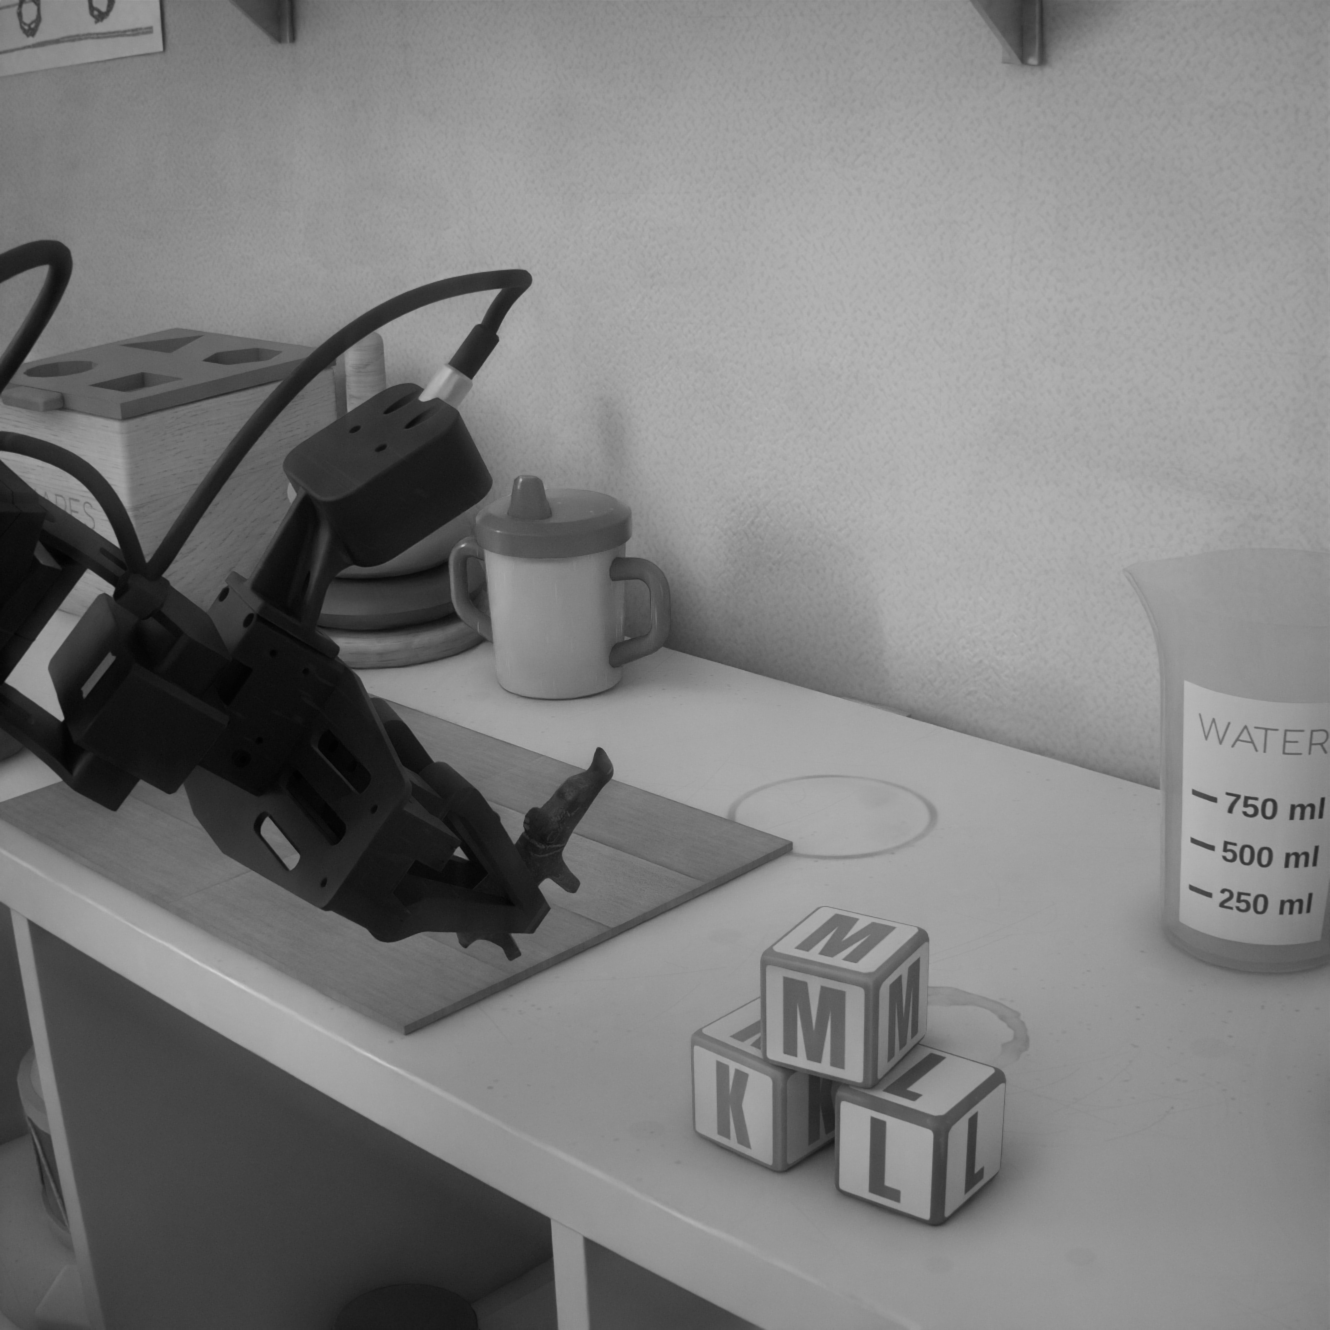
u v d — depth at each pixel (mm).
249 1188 1055
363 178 1260
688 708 1065
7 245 1575
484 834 643
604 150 1118
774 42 1020
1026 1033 753
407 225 1243
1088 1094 711
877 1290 612
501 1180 716
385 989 788
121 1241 1000
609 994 791
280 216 1326
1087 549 976
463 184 1201
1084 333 945
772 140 1038
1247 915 776
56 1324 1153
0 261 414
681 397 1128
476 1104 718
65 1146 967
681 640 1176
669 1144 692
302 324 1338
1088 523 971
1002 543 1009
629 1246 676
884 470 1047
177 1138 1014
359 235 1276
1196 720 764
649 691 1089
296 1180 1077
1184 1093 708
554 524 1047
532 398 1207
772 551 1112
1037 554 996
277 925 839
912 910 849
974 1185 651
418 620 1135
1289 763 748
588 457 1189
